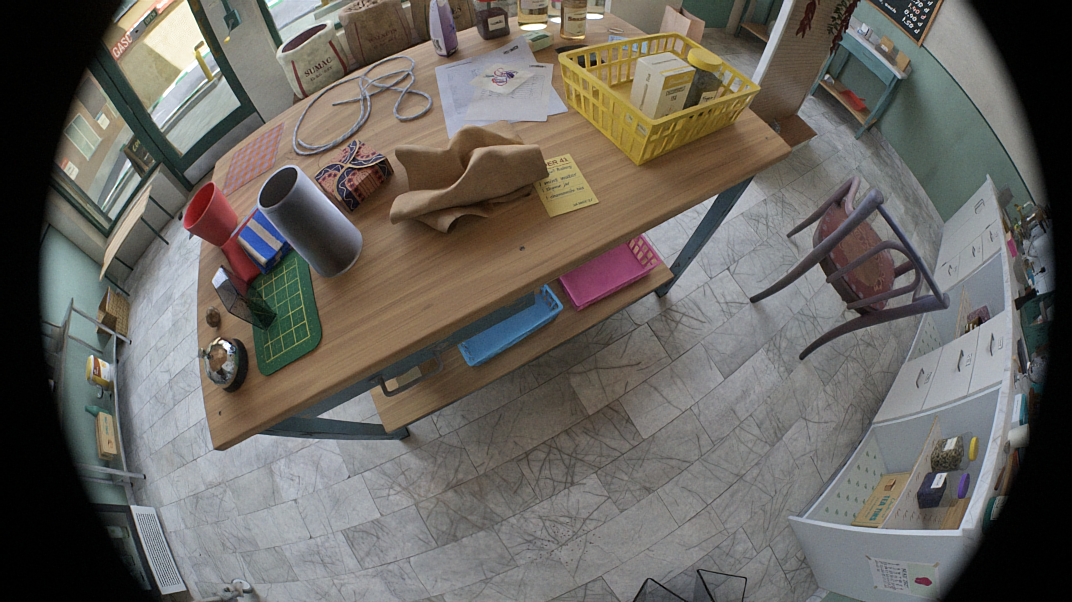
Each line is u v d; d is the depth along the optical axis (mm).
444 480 988
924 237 1460
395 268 424
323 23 1319
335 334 385
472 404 1102
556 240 441
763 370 1135
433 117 554
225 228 430
